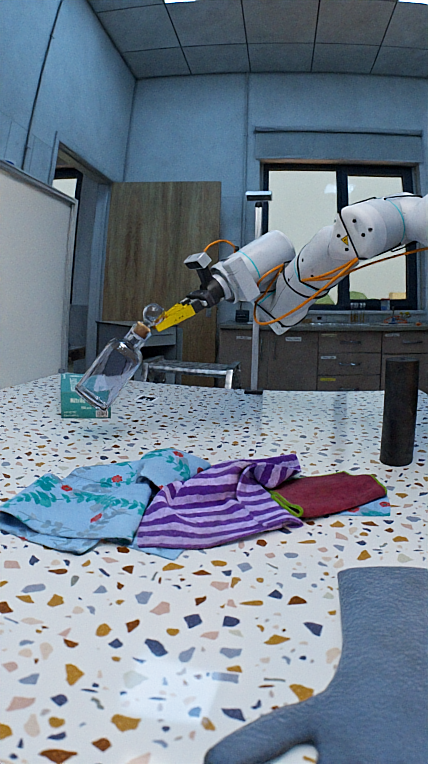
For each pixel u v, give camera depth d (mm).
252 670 198
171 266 3256
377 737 115
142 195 3379
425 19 2707
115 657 201
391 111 3540
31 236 1202
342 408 1045
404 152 3445
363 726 126
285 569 343
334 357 2662
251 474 554
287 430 859
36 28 2083
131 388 1224
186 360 3121
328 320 3304
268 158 3565
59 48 2382
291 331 2725
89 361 3235
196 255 857
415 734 110
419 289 3373
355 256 657
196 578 325
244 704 162
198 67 3685
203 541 392
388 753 100
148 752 114
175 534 396
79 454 639
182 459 591
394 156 3450
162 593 295
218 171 3622
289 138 3583
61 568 310
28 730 110
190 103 3770
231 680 187
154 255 3284
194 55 3480
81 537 365
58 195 1335
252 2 2737
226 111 3714
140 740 123
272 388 2674
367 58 3364
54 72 2360
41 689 150
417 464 614
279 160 3611
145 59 3537
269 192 1346
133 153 3748
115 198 3399
